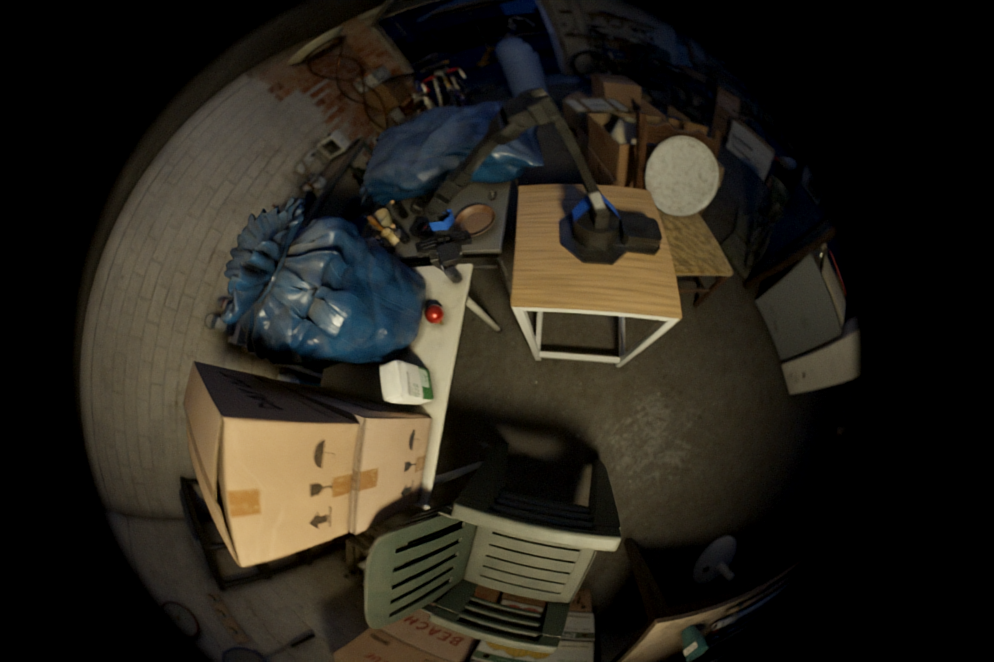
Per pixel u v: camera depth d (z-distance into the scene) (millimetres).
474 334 1496
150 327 575
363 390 831
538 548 630
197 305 928
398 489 569
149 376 585
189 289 840
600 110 980
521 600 854
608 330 1214
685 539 757
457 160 674
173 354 781
